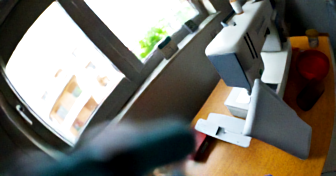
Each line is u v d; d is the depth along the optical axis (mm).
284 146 190
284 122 215
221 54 259
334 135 471
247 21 266
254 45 258
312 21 985
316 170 157
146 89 581
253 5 328
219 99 578
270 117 213
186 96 757
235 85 320
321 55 291
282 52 393
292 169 210
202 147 420
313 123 241
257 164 288
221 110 526
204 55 802
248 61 247
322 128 210
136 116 593
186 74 739
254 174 272
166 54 636
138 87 661
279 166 241
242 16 309
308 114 268
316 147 195
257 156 306
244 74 263
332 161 376
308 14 964
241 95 403
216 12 829
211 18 778
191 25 728
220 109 534
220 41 275
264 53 459
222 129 387
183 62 717
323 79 279
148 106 626
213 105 576
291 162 225
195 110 811
